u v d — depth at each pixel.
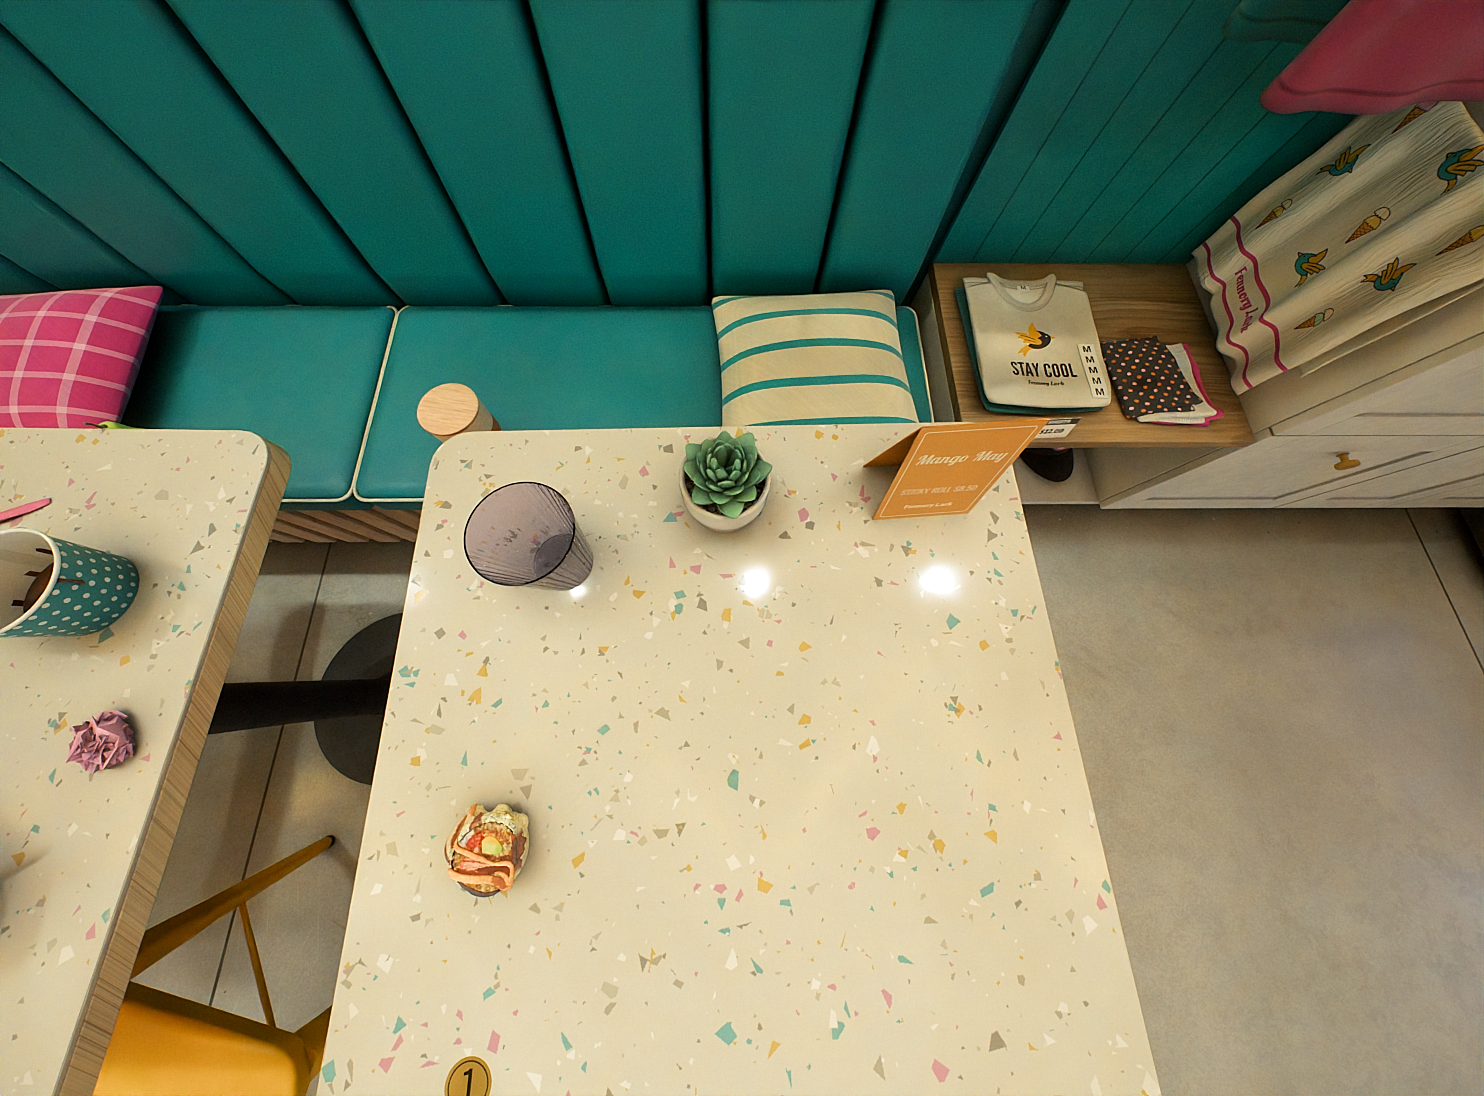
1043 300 0.864
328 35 0.539
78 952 0.343
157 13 0.526
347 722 1.056
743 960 0.346
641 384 0.849
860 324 0.763
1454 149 0.557
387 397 0.832
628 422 0.825
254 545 0.453
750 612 0.424
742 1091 0.324
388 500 0.784
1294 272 0.719
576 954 0.346
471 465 0.466
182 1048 0.559
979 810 0.378
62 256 0.790
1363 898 0.998
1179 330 0.883
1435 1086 0.905
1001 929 0.353
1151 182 0.774
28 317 0.745
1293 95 0.393
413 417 0.821
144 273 0.837
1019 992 0.342
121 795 0.374
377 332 0.877
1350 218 0.651
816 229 0.758
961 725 0.397
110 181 0.682
